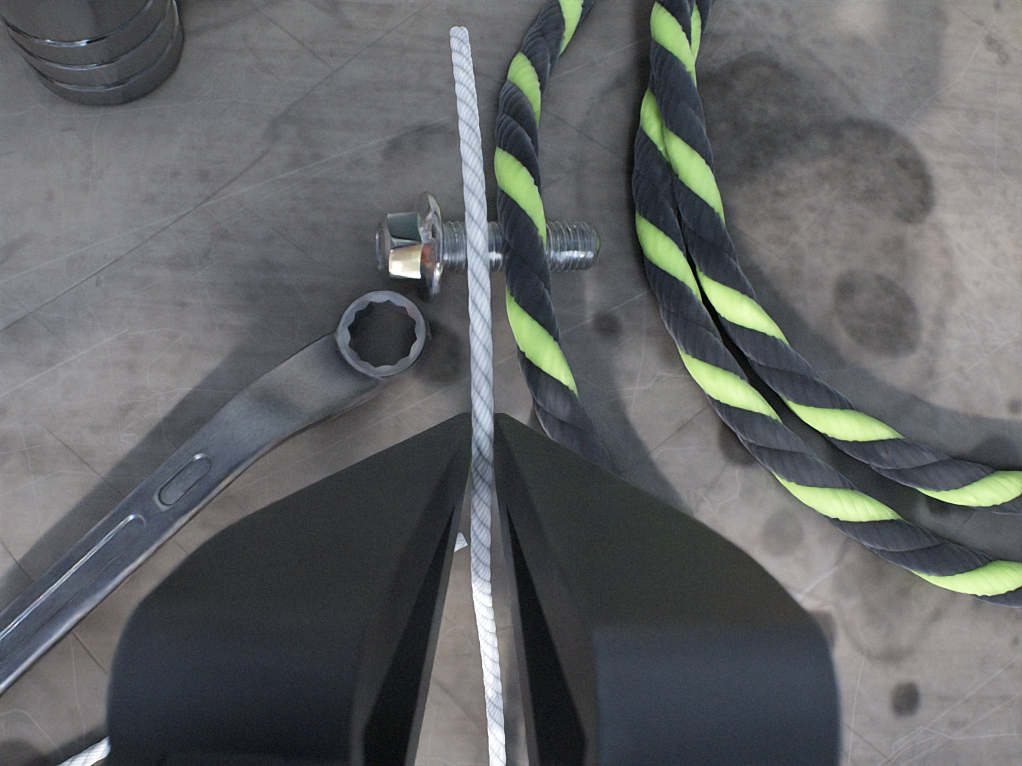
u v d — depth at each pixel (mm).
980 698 201
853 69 252
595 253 215
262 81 234
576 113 239
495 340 217
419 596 118
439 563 122
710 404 217
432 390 212
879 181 240
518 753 189
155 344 209
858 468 215
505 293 221
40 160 221
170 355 209
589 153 236
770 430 204
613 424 213
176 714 69
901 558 201
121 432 202
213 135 227
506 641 196
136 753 69
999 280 235
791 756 70
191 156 225
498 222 212
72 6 191
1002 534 214
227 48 236
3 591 190
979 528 214
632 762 70
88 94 220
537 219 200
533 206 200
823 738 70
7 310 209
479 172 135
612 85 243
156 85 228
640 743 69
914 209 239
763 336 212
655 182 222
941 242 237
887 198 239
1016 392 226
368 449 206
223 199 222
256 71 234
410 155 231
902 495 214
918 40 258
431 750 188
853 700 199
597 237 215
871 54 254
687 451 213
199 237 219
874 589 206
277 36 238
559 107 239
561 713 107
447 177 230
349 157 229
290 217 222
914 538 200
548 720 106
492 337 217
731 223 232
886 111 249
